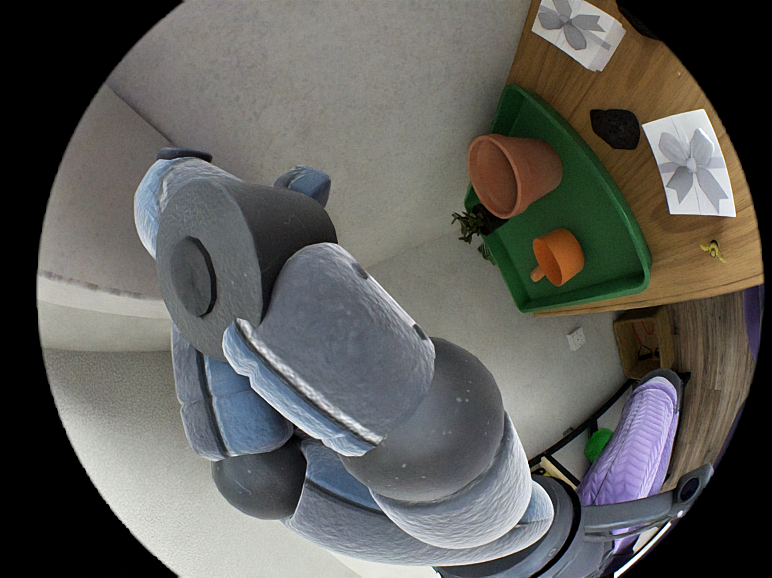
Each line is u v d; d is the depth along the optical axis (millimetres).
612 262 224
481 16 104
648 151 95
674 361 464
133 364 415
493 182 327
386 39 135
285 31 84
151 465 249
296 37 98
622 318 754
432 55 171
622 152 133
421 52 164
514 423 809
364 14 94
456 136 357
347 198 432
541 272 366
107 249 52
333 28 103
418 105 259
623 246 194
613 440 95
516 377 841
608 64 63
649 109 59
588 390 799
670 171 68
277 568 321
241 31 57
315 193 56
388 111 255
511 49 159
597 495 56
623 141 107
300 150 261
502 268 530
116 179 51
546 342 854
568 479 480
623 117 88
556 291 393
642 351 712
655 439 59
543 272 348
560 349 844
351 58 151
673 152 52
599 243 239
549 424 792
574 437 704
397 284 922
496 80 226
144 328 391
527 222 400
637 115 80
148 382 465
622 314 795
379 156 348
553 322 864
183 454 450
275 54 107
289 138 231
